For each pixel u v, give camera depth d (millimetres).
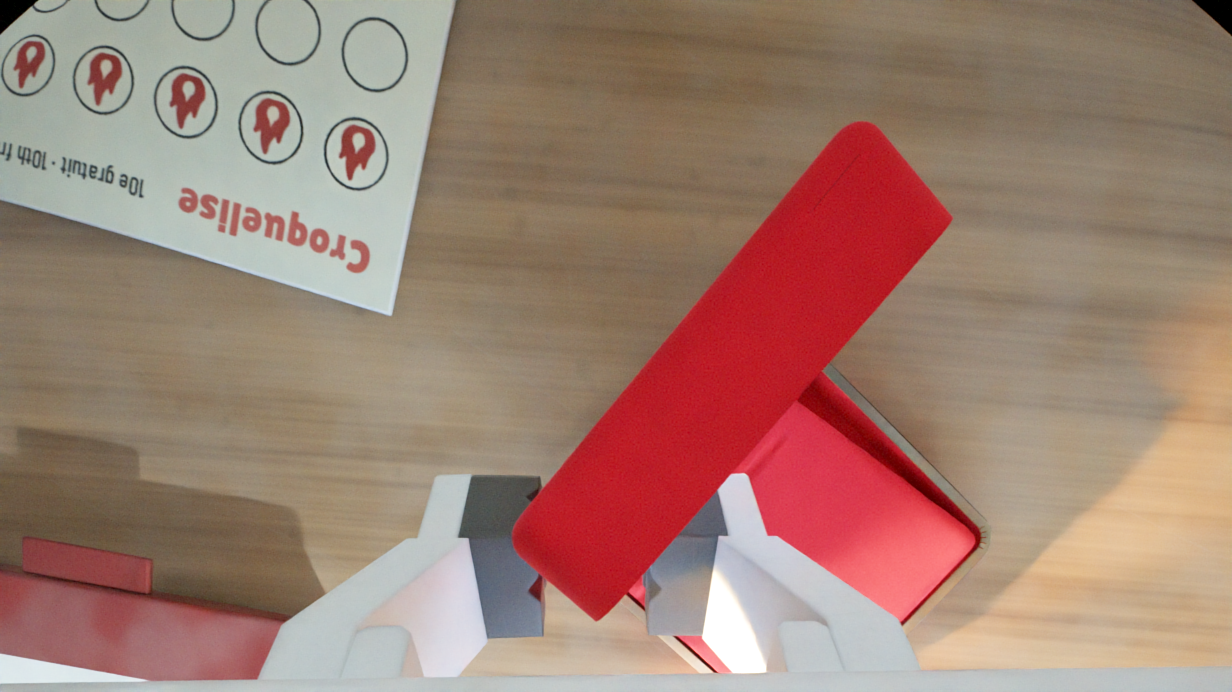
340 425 127
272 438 128
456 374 125
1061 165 116
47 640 122
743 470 115
